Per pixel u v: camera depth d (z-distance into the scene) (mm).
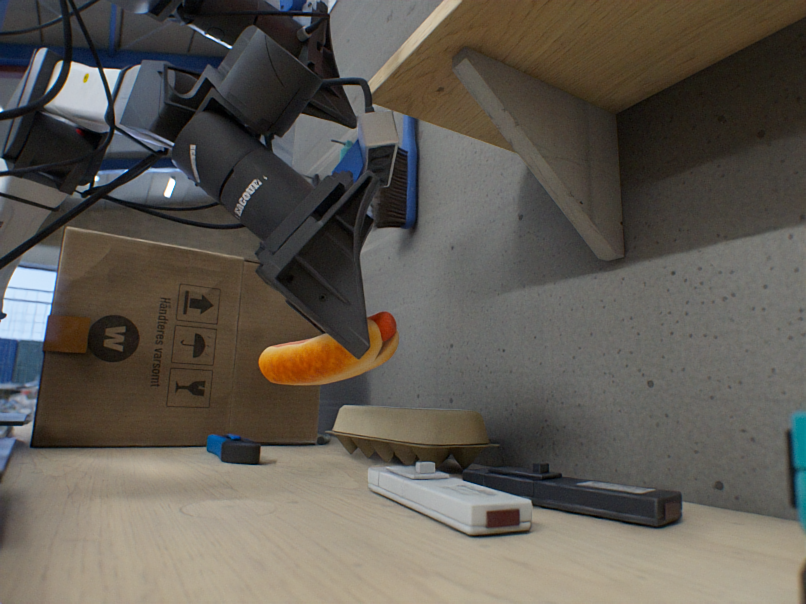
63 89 517
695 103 485
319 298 350
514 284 674
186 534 292
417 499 368
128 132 471
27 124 524
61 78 391
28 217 580
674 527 346
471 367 730
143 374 740
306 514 357
